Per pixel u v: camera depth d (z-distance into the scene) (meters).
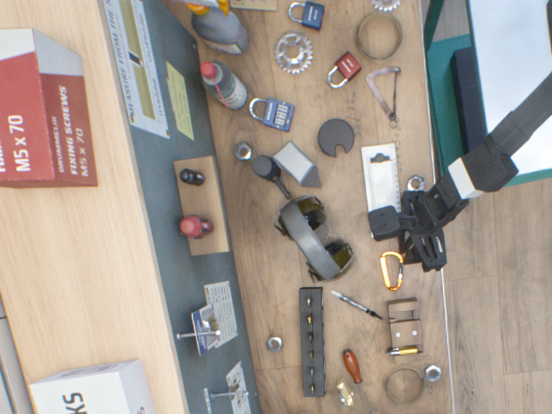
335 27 0.976
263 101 0.999
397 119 1.012
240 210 1.062
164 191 0.753
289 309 1.109
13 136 0.540
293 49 0.987
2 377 0.682
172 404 0.703
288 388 1.152
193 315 0.735
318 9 0.953
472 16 0.950
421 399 1.149
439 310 1.100
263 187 1.050
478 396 2.039
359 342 1.122
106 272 0.662
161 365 0.690
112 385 0.630
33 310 0.677
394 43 0.979
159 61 0.789
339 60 0.973
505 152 0.754
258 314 1.114
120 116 0.617
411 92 0.999
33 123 0.537
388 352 1.051
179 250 0.785
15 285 0.670
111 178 0.634
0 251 0.660
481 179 0.780
